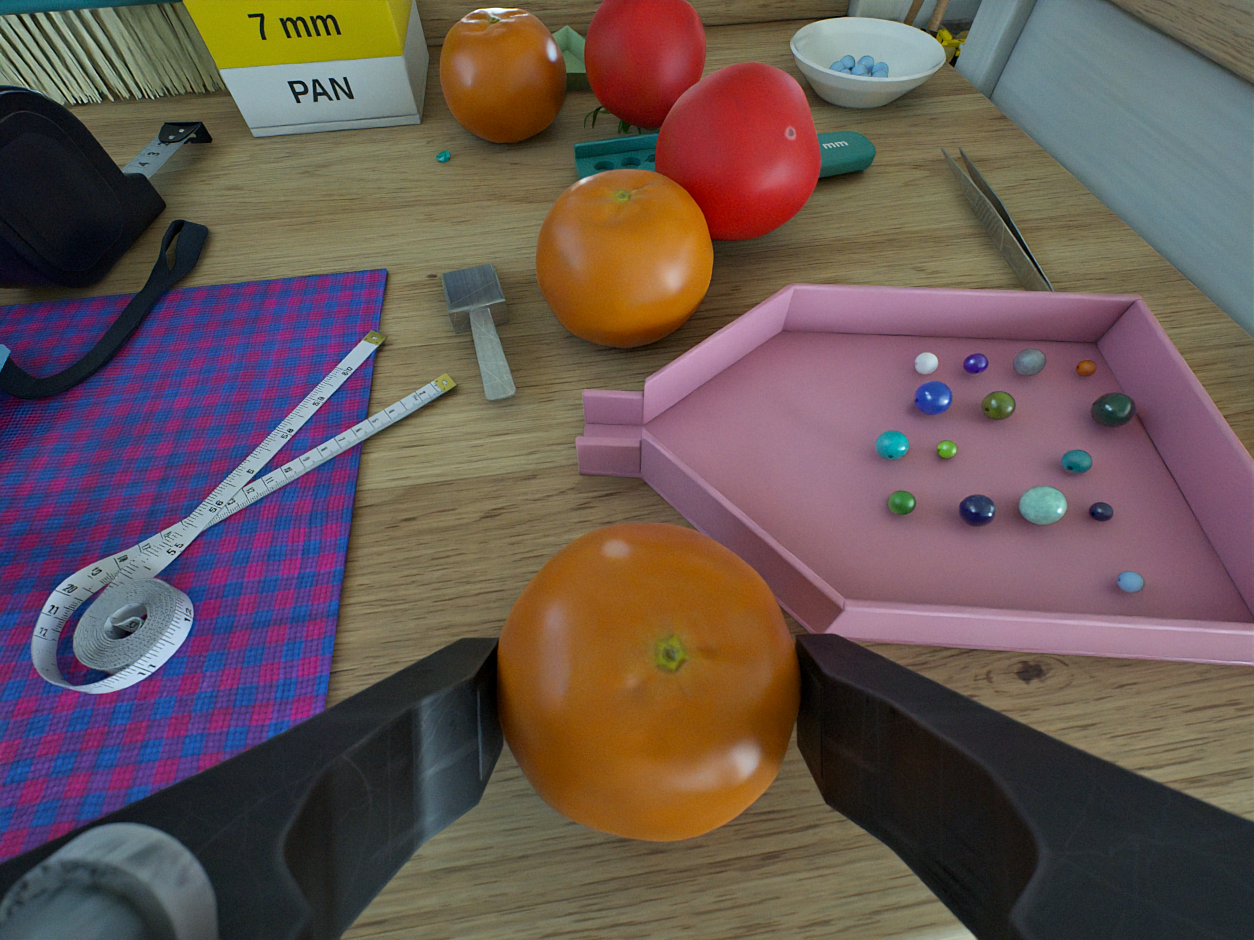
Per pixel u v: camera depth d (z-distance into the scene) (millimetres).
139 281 244
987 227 256
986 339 214
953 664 150
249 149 307
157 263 244
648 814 98
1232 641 134
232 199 280
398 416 197
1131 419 182
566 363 214
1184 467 174
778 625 110
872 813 98
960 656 151
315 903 74
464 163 296
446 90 282
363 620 159
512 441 193
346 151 304
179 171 295
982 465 182
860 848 127
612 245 179
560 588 109
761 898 123
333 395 203
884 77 321
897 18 394
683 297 191
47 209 218
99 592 162
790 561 141
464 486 183
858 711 99
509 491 182
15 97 208
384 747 90
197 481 183
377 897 124
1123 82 311
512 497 181
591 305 187
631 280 182
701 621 104
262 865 61
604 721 97
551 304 199
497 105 277
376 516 177
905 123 314
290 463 186
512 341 221
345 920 82
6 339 222
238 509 176
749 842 128
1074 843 61
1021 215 264
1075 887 56
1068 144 347
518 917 121
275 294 235
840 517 172
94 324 226
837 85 305
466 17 278
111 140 314
